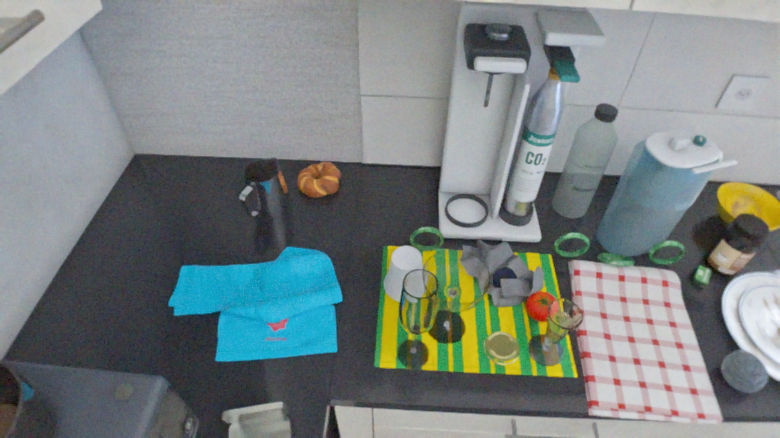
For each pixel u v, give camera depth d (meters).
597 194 1.122
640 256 0.988
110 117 1.103
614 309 0.889
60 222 0.952
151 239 1.012
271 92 1.065
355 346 0.841
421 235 1.026
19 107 0.825
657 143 0.845
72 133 0.974
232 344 0.838
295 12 0.926
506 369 0.810
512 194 0.970
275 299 0.872
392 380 0.797
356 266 0.966
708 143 0.848
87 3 0.507
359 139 1.149
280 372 0.805
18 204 0.837
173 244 1.003
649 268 0.945
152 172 1.167
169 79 1.054
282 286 0.900
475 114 0.919
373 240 1.015
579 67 0.963
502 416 0.844
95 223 1.044
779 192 1.110
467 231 1.002
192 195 1.109
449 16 0.905
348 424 0.919
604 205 1.095
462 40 0.810
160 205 1.085
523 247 1.004
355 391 0.783
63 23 0.473
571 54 0.751
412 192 1.121
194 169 1.175
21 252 0.849
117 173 1.145
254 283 0.918
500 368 0.812
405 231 1.034
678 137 0.823
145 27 0.963
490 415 0.843
